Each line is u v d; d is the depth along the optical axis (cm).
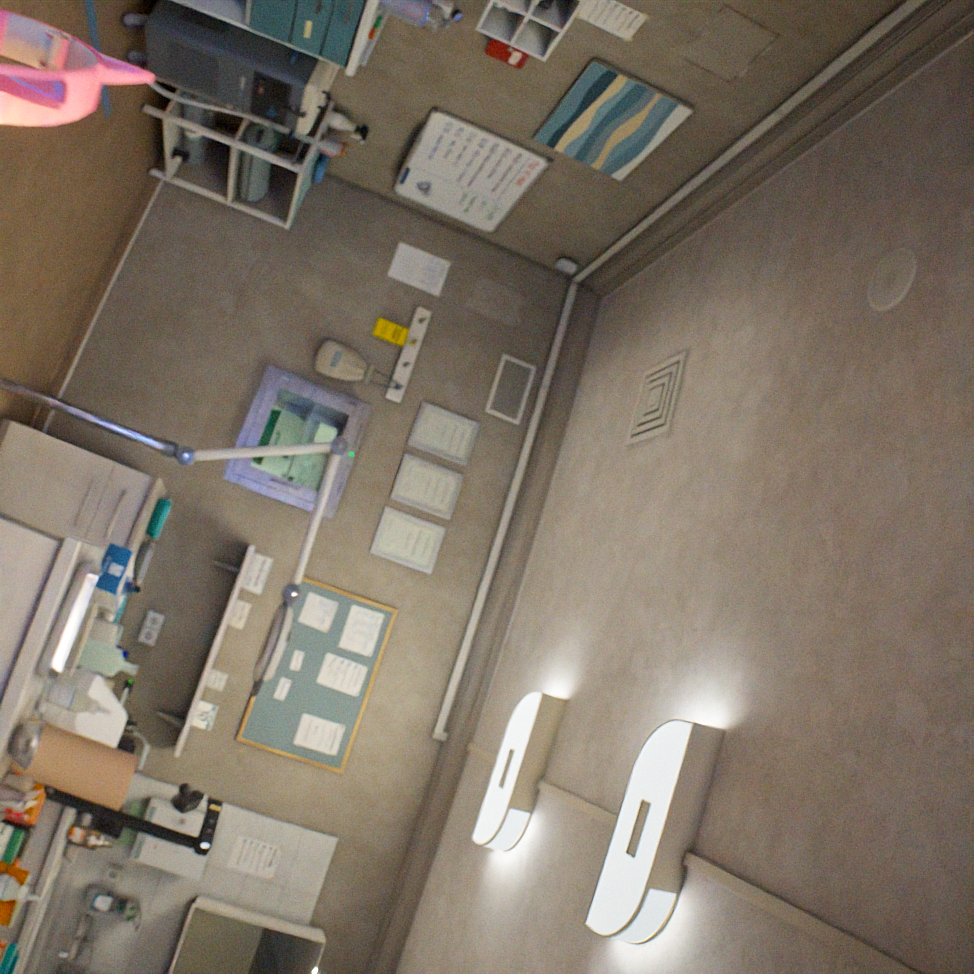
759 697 208.9
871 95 255.6
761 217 311.0
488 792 323.5
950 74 220.1
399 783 385.4
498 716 373.9
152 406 398.5
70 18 242.2
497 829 300.5
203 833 277.9
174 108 365.8
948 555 165.6
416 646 402.6
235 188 417.8
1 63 210.7
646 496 321.1
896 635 171.5
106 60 46.9
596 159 354.9
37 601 162.0
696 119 311.4
